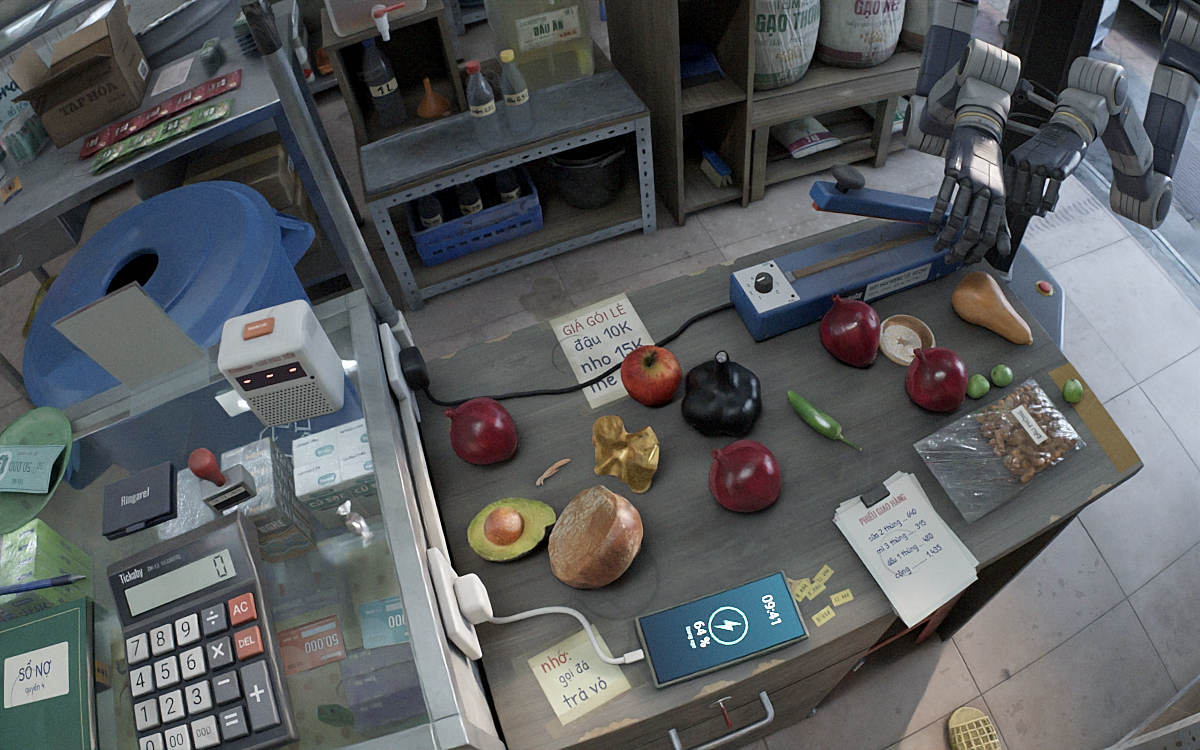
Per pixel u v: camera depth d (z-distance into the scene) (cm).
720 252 202.2
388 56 187.3
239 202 121.0
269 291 114.4
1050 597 134.4
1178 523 137.7
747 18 161.9
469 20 294.7
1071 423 75.6
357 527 58.8
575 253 207.7
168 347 69.3
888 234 88.6
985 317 81.4
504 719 64.7
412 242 206.6
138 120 143.7
